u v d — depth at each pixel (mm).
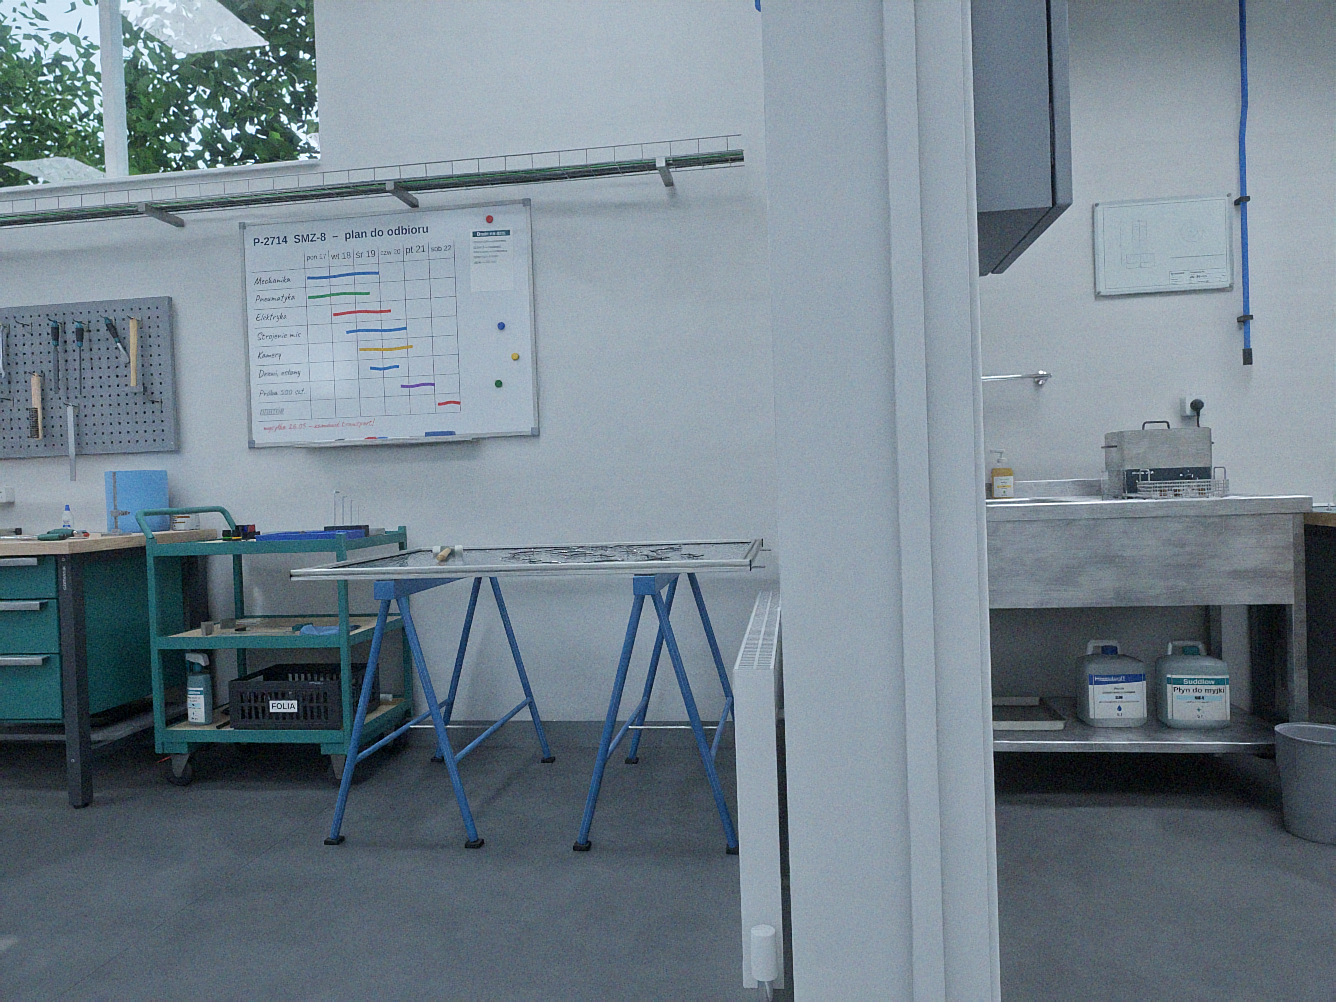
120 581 3229
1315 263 3067
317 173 3351
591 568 2430
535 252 3451
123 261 3696
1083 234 3170
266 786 3122
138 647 3306
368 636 3158
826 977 881
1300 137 3066
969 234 854
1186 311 3128
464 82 3477
